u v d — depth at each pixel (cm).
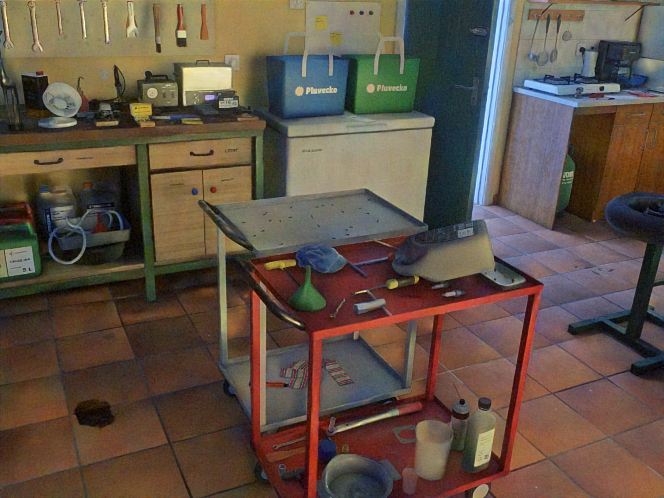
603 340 321.1
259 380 209.9
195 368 284.3
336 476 208.1
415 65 374.8
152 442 239.4
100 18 337.6
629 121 454.6
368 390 253.1
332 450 211.6
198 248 341.6
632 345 315.5
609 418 263.9
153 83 337.3
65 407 256.0
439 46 390.5
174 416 253.6
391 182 379.3
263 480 221.3
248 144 332.9
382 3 407.1
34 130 287.4
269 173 371.9
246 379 256.5
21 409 253.7
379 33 385.1
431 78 401.7
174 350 297.1
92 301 336.2
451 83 385.8
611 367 298.9
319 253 193.2
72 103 306.5
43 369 278.9
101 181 371.6
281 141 349.3
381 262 202.4
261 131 330.8
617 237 451.7
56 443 236.8
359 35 407.4
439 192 411.4
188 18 356.4
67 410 254.5
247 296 348.3
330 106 364.7
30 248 308.2
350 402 245.6
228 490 219.3
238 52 379.1
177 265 337.8
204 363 288.2
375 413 240.1
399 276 187.3
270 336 311.9
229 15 369.4
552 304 354.4
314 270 193.7
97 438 240.2
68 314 322.8
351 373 263.3
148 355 292.4
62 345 296.8
